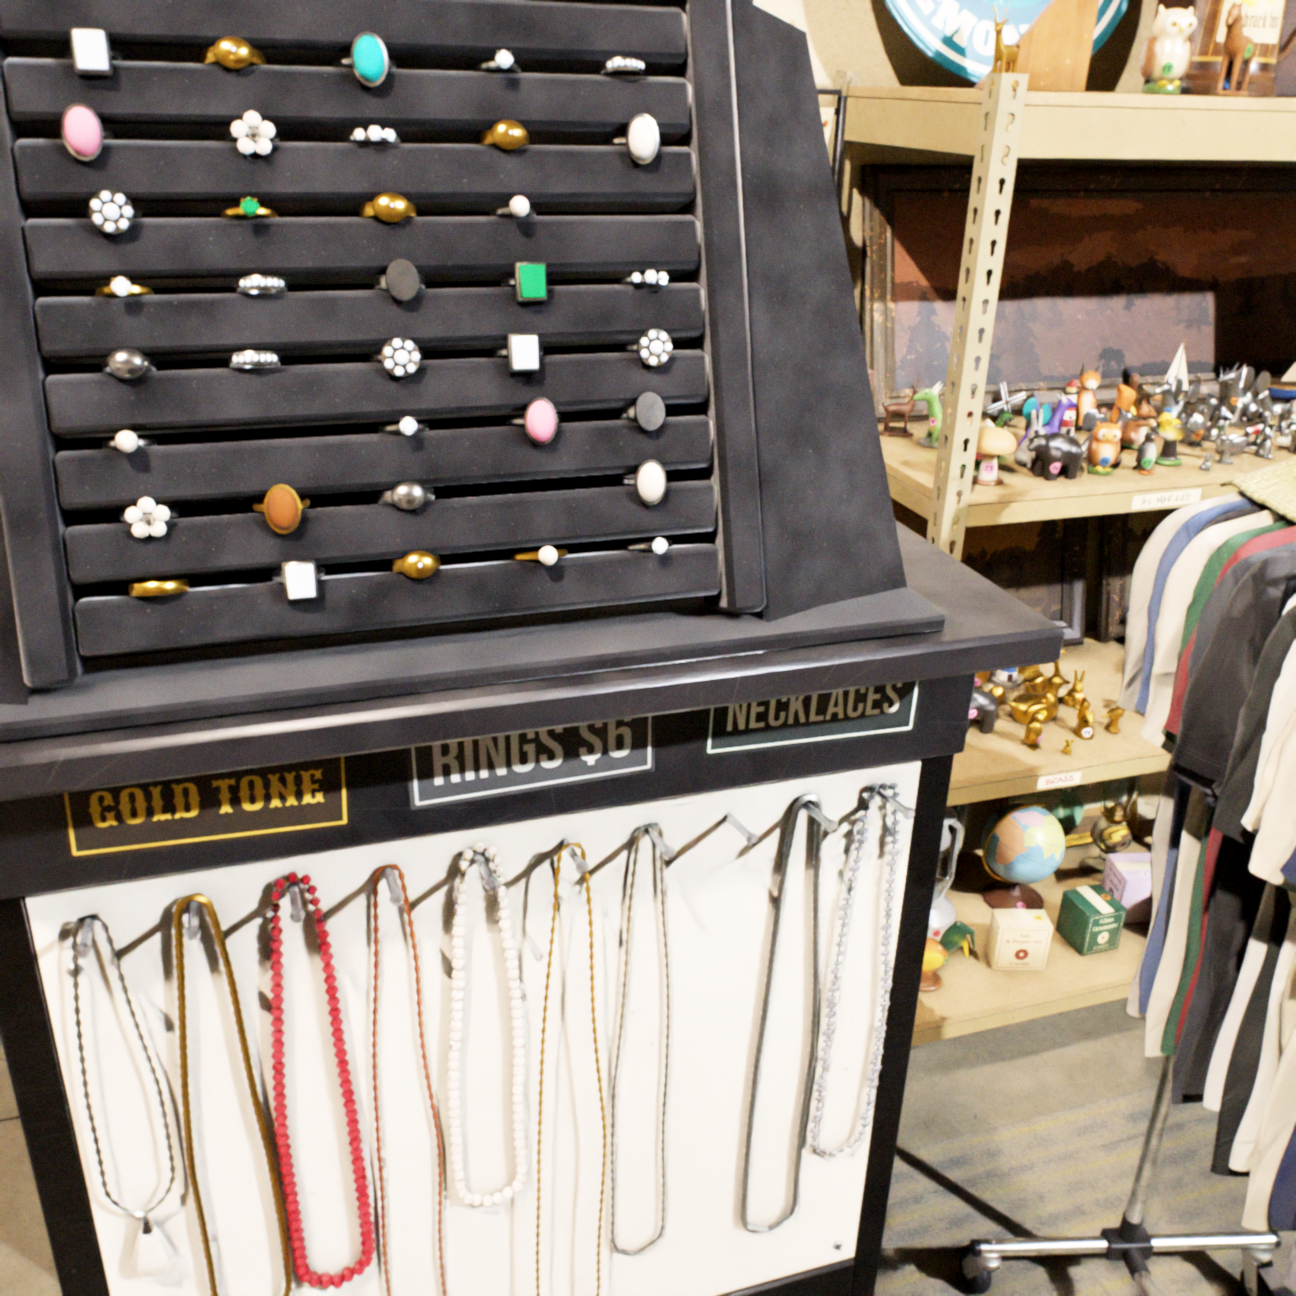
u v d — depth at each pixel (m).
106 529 0.457
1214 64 1.777
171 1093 0.586
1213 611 1.262
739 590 0.531
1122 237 2.229
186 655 0.495
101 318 0.449
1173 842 1.532
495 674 0.493
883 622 0.545
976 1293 2.042
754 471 0.528
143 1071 0.576
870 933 0.690
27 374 0.440
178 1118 0.593
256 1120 0.601
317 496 0.502
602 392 0.508
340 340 0.475
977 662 0.555
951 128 1.668
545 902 0.611
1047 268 2.194
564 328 0.501
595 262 0.503
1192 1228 2.186
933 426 2.006
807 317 0.544
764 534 0.542
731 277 0.516
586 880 0.598
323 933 0.570
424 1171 0.656
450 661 0.496
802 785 0.632
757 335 0.532
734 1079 0.702
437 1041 0.624
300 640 0.511
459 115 0.480
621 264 0.507
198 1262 0.632
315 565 0.475
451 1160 0.659
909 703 0.623
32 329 0.441
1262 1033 1.351
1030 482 1.854
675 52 0.504
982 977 2.327
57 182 0.440
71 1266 0.609
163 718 0.457
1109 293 2.243
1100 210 2.205
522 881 0.601
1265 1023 1.345
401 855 0.574
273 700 0.468
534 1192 0.688
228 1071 0.591
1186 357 2.321
